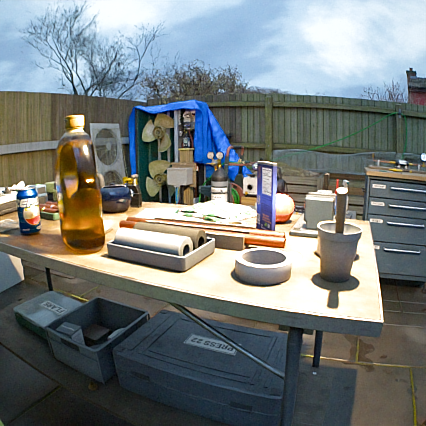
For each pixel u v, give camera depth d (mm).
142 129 4502
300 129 4692
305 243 697
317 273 533
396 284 2210
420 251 1952
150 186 4619
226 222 812
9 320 1212
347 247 469
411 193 1912
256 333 959
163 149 4410
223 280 518
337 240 466
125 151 5342
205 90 5493
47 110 3722
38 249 658
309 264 576
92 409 1112
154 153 4686
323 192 866
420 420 900
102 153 4605
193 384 763
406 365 1279
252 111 4939
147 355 847
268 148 4823
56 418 1022
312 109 4543
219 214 867
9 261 2187
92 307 1187
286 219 860
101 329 1129
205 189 3631
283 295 460
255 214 963
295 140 4762
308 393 856
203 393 757
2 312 1270
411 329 1583
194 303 478
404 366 1281
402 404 1028
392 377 1218
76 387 870
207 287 493
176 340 930
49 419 1007
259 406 697
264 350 871
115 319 1199
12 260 2220
